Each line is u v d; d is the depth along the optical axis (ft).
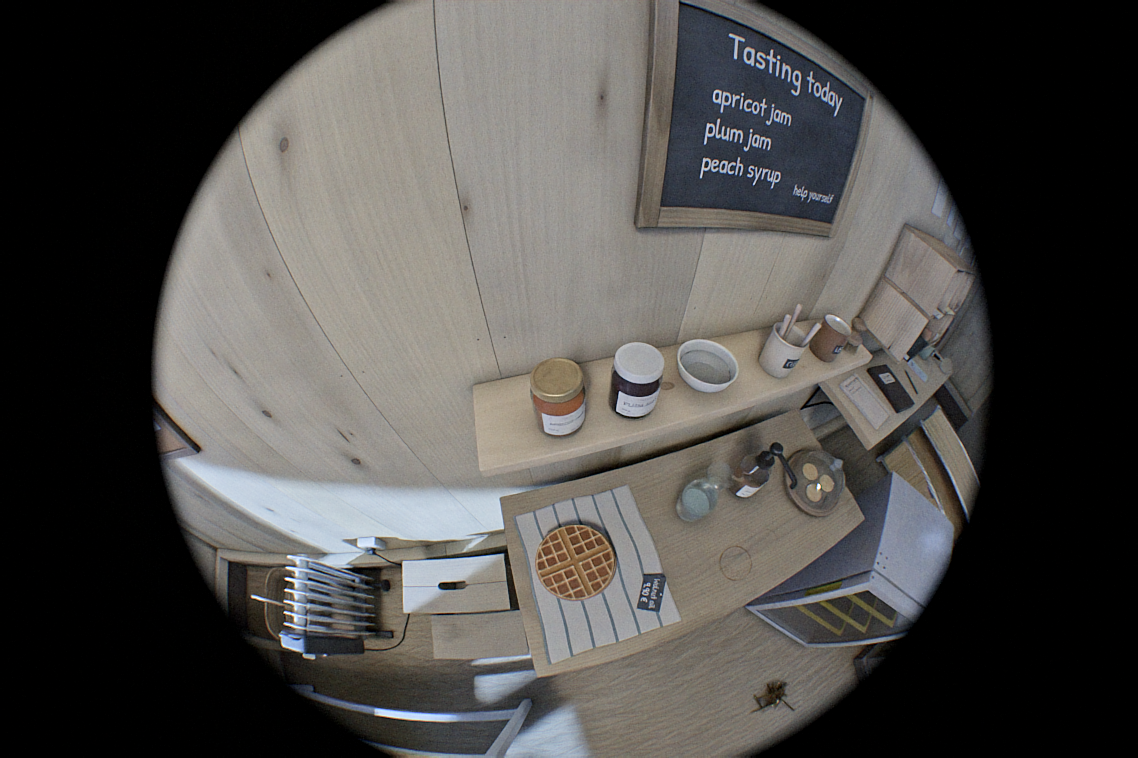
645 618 1.766
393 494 2.409
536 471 2.688
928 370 2.935
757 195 1.171
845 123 0.859
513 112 0.785
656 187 1.057
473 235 1.085
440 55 0.566
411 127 0.722
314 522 2.554
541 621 1.772
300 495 2.086
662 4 0.494
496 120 0.792
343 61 0.448
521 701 2.897
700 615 1.743
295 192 0.705
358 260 0.995
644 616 1.777
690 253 1.400
